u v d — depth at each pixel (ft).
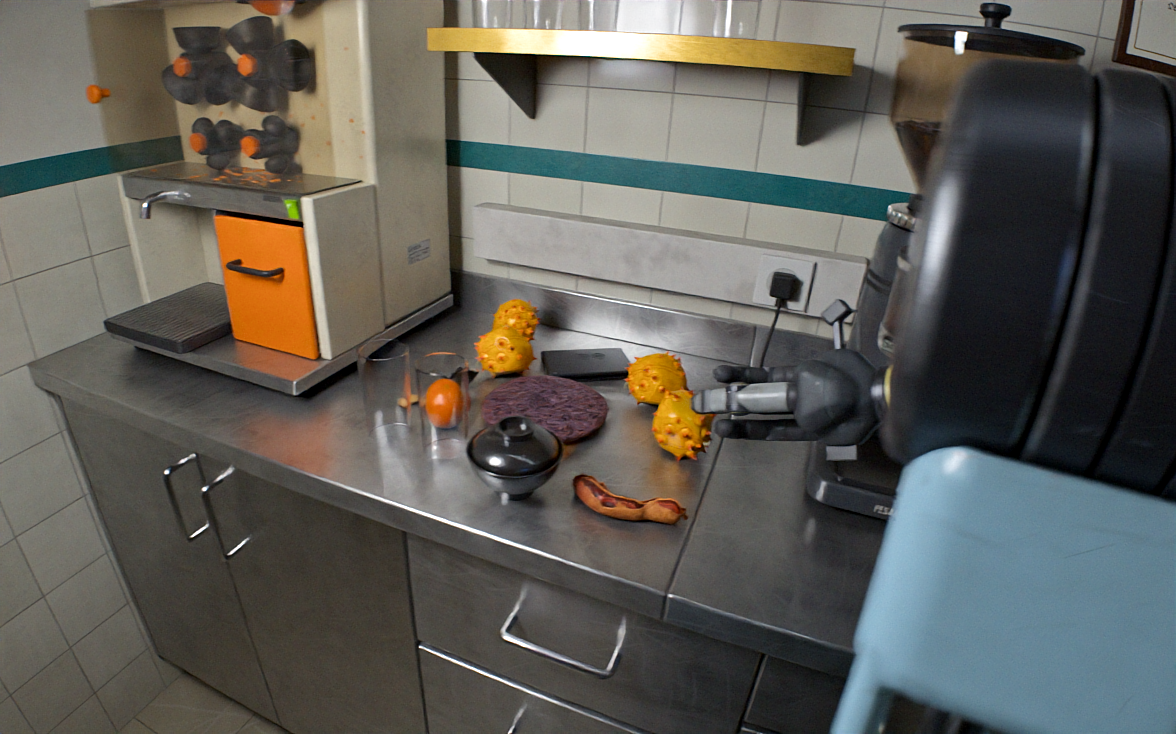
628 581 2.144
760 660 2.270
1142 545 0.385
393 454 2.746
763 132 3.229
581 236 3.666
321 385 3.272
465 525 2.356
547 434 2.485
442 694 3.067
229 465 2.804
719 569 2.213
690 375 3.591
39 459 3.464
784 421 2.302
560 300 4.042
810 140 3.157
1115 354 0.362
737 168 3.352
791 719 2.244
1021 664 0.432
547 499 2.519
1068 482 0.410
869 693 0.505
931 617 0.467
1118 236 0.354
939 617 0.463
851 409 1.962
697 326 3.754
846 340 3.494
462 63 3.697
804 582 2.169
